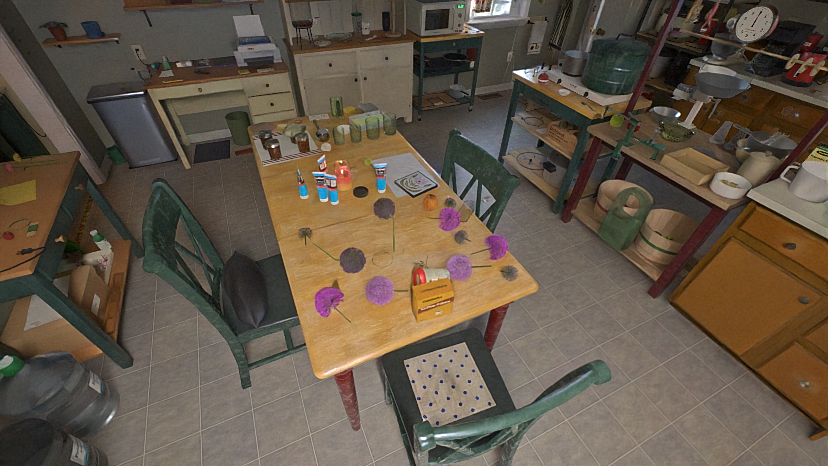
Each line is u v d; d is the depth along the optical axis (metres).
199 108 3.370
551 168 2.787
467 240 1.506
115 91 2.850
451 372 1.382
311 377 1.825
